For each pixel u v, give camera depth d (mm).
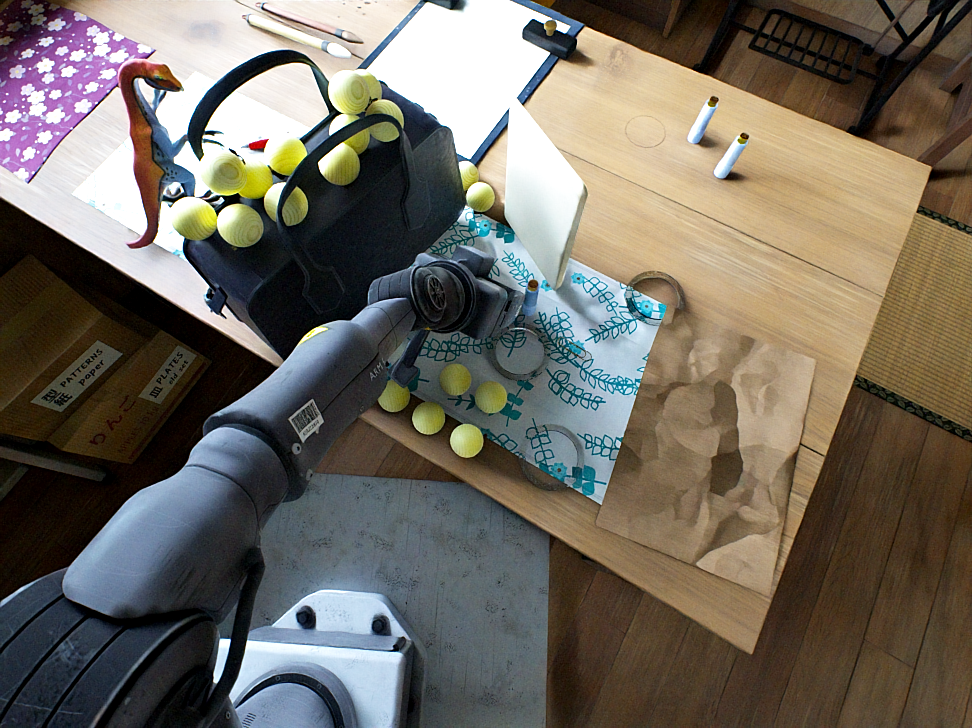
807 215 739
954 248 1528
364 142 521
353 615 670
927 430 1355
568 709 1155
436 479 1326
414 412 615
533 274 711
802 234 729
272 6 873
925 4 1619
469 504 759
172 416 1390
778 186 756
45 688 155
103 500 1318
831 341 675
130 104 621
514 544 740
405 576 727
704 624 567
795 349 672
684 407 645
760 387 653
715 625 566
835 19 1775
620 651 1191
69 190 769
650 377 658
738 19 1853
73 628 169
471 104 809
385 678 533
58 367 1048
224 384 1418
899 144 1661
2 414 1005
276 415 244
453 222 732
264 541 745
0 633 163
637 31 1840
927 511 1286
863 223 734
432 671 688
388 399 613
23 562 1271
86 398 1152
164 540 190
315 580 727
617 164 773
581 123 799
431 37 858
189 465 223
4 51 864
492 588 721
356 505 760
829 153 775
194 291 710
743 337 676
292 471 246
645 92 819
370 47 858
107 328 1091
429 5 883
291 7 891
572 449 631
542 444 633
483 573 727
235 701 508
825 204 745
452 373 619
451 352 675
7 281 1092
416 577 727
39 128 808
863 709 1148
